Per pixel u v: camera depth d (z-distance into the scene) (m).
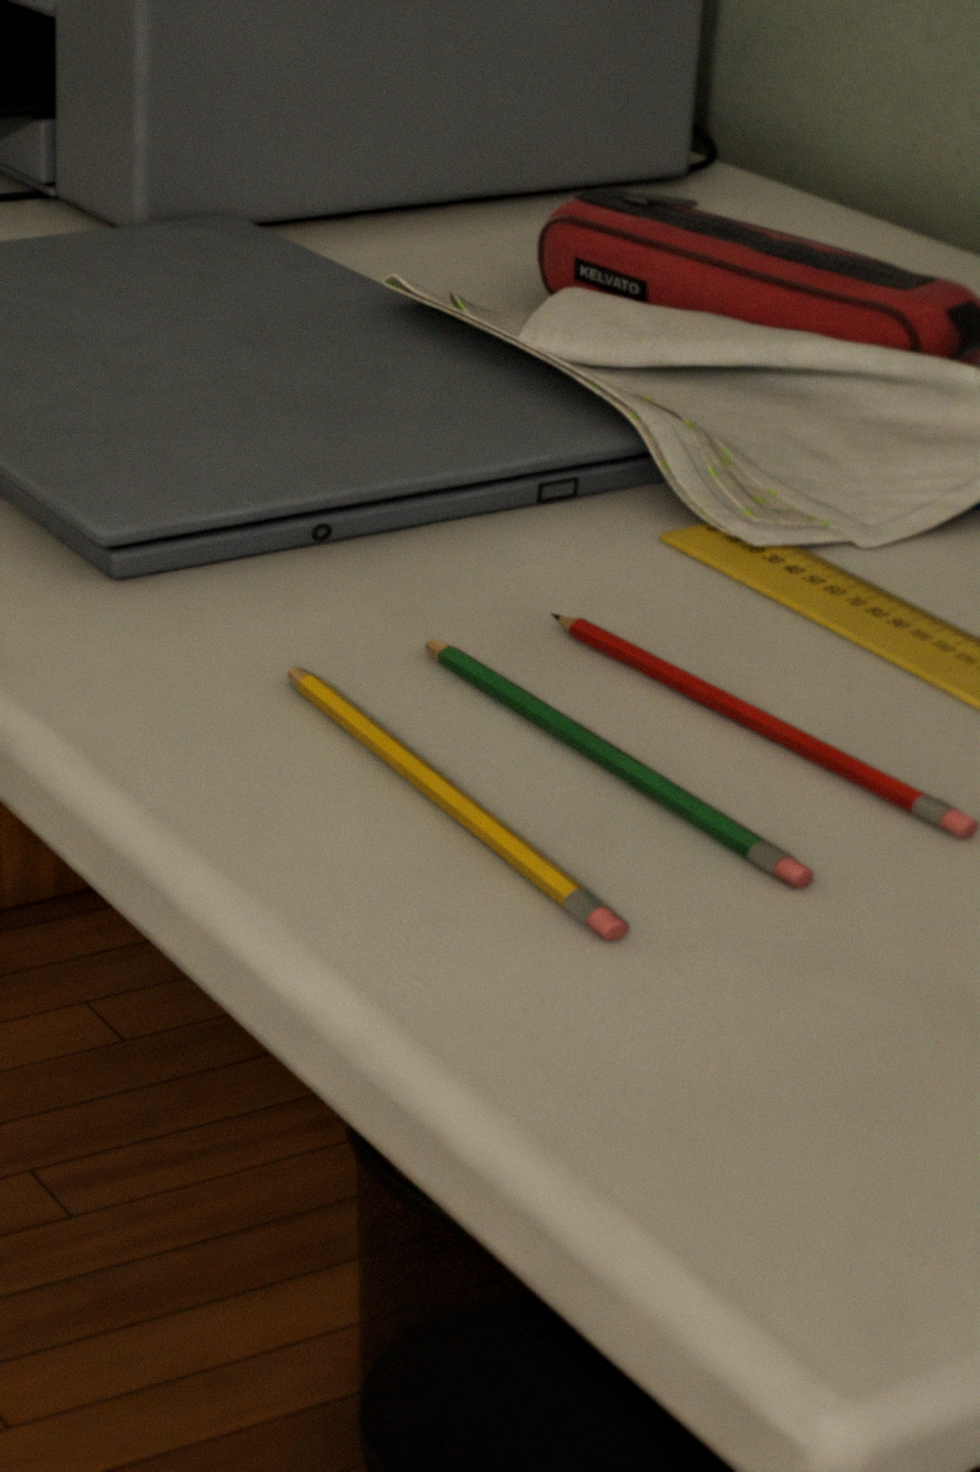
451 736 0.751
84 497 0.865
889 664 0.797
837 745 0.747
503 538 0.886
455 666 0.786
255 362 0.992
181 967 0.691
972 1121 0.573
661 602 0.839
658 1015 0.617
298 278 1.093
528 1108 0.581
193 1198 1.621
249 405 0.948
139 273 1.097
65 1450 1.399
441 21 1.208
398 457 0.902
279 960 0.646
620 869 0.681
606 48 1.257
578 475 0.915
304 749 0.743
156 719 0.760
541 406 0.952
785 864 0.673
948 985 0.627
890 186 1.307
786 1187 0.552
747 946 0.645
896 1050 0.601
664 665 0.782
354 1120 0.622
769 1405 0.493
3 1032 1.795
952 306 0.990
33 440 0.914
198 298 1.065
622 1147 0.567
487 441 0.918
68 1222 1.597
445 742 0.748
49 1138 1.680
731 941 0.648
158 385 0.967
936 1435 0.488
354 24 1.189
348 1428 1.418
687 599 0.841
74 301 1.060
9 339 1.015
